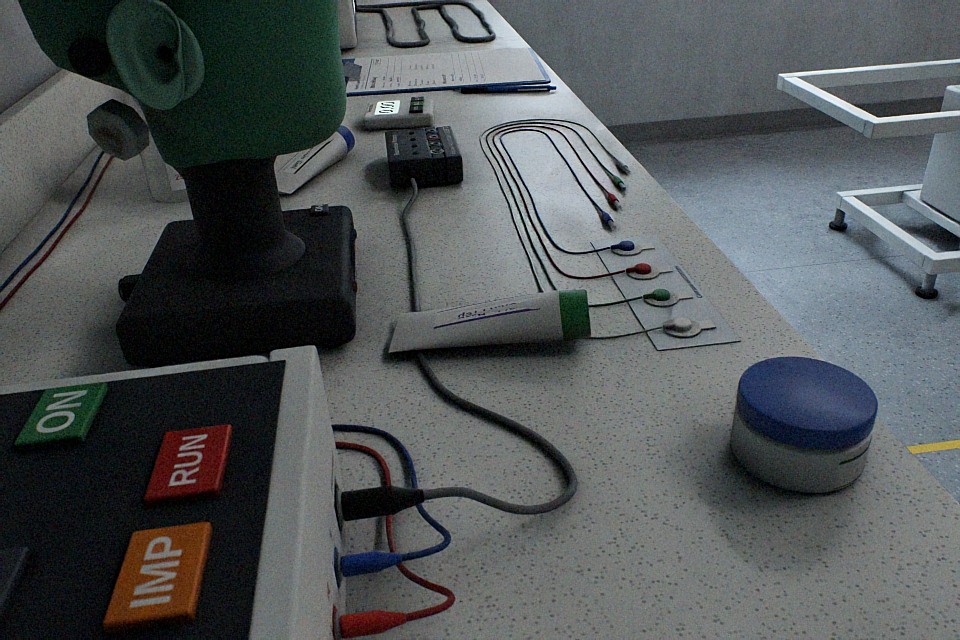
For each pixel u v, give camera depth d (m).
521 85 1.111
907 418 1.873
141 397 0.318
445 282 0.613
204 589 0.231
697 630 0.333
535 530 0.386
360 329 0.558
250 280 0.543
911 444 1.793
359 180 0.815
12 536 0.255
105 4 0.428
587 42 3.404
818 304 2.344
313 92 0.489
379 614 0.299
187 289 0.536
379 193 0.781
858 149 3.464
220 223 0.535
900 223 2.796
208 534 0.246
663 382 0.486
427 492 0.357
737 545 0.371
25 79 0.832
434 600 0.353
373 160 0.867
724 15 3.423
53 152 0.831
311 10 0.461
